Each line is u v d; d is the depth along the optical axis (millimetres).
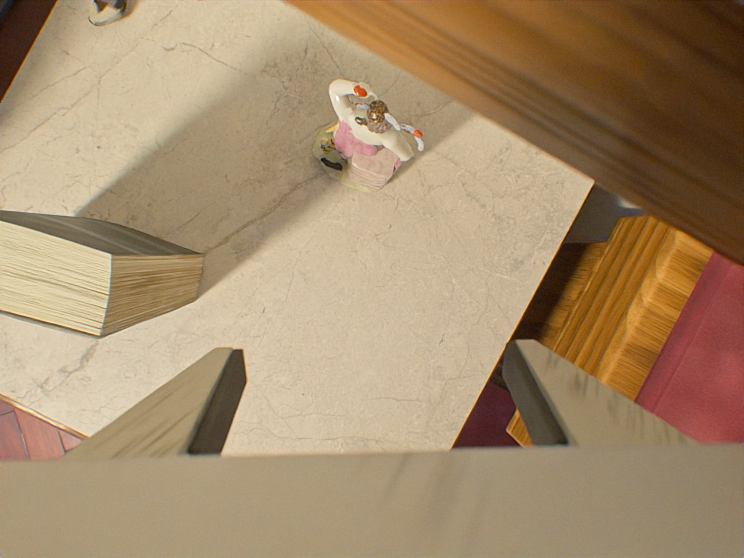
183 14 412
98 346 414
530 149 437
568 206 441
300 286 425
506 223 437
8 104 404
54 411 413
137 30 410
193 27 413
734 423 367
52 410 412
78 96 408
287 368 426
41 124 406
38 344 410
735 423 367
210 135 416
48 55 405
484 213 435
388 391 433
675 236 393
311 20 420
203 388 84
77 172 409
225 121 417
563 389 81
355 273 428
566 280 565
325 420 429
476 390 439
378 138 308
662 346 389
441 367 436
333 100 308
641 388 387
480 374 439
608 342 418
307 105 422
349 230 427
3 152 404
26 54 405
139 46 410
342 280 427
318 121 423
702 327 363
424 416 436
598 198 632
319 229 425
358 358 430
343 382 430
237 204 419
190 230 417
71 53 406
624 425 72
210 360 93
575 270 557
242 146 418
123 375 416
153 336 417
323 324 427
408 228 431
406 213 430
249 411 424
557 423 76
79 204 410
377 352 431
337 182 425
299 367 427
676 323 387
